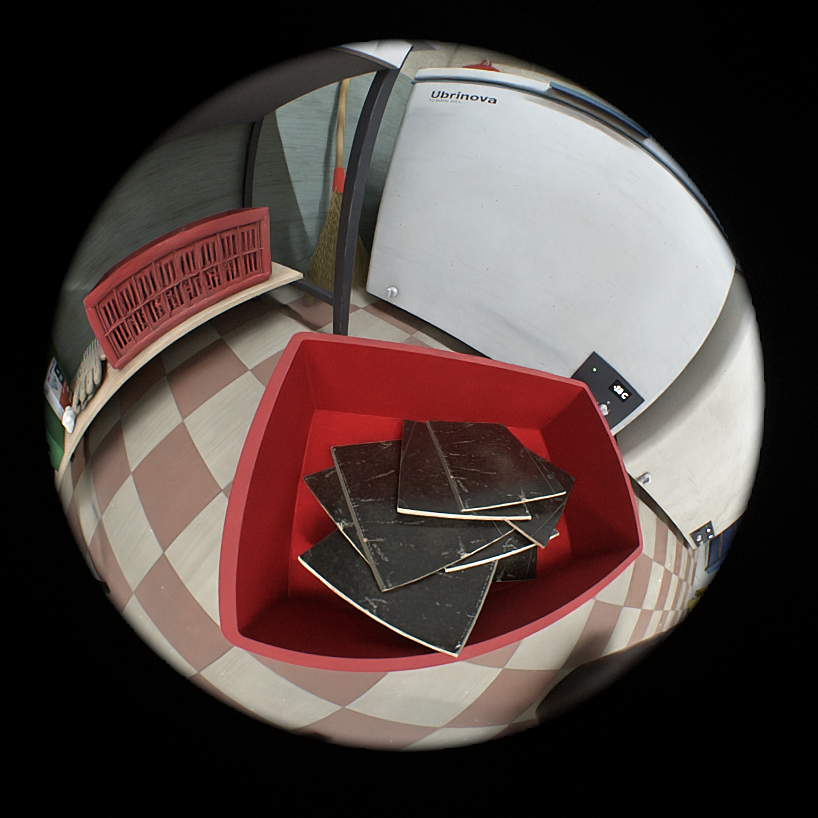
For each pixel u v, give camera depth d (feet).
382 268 1.875
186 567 0.521
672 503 0.978
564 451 1.347
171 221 0.679
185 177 0.457
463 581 0.548
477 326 1.732
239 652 0.303
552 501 0.893
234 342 1.584
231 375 1.374
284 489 0.808
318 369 1.080
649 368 0.967
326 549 0.610
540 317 1.378
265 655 0.190
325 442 1.229
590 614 0.636
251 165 0.851
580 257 0.949
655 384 0.971
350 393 1.233
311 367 1.067
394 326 2.150
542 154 0.598
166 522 0.617
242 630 0.231
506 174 0.847
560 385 1.222
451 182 1.073
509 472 0.993
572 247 0.943
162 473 0.776
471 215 1.187
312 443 1.205
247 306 1.943
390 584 0.501
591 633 0.494
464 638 0.338
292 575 0.732
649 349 0.910
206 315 0.941
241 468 0.527
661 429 0.996
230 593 0.289
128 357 0.553
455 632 0.361
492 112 0.480
